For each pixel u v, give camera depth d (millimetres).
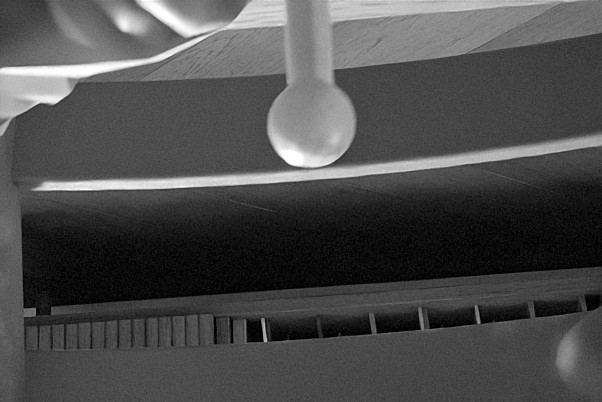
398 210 2609
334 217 2623
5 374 770
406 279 2891
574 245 2780
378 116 800
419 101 799
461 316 2472
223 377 785
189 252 2731
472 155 788
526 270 2877
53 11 202
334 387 780
